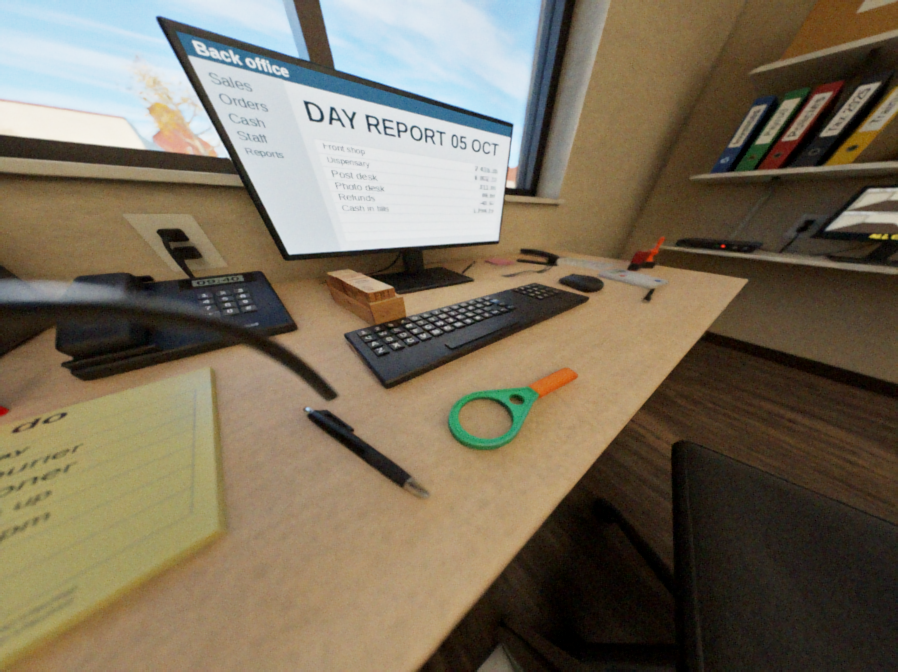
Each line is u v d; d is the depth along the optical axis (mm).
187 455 158
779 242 1149
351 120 345
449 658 432
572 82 770
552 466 164
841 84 752
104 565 110
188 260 438
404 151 404
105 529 122
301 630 98
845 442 867
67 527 122
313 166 350
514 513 138
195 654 93
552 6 695
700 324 383
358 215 421
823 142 814
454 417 191
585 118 813
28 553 113
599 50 699
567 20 702
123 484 141
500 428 192
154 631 97
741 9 978
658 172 1355
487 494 147
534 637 300
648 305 457
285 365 86
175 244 417
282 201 353
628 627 469
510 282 583
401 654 94
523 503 143
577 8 690
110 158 396
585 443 181
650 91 931
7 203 313
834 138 796
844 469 774
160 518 127
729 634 236
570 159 881
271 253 509
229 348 290
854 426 935
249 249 484
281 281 549
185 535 120
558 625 469
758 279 1250
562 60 762
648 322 385
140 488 140
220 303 327
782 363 1308
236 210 441
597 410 212
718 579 271
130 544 117
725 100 1099
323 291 492
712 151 1191
